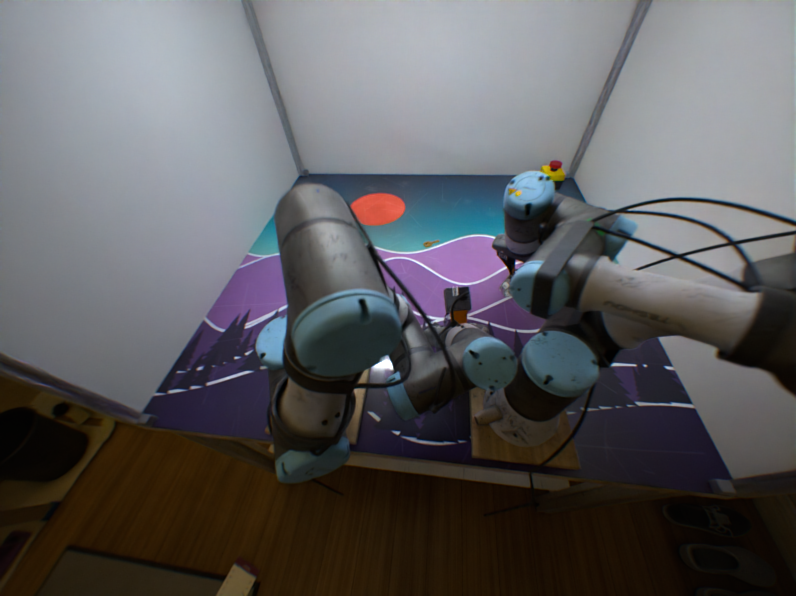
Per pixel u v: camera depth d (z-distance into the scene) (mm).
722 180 502
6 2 368
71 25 433
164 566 1032
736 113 485
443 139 1019
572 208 365
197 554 1053
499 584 963
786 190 409
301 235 217
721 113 511
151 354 590
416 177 1116
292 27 831
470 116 954
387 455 506
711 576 949
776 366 215
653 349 606
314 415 287
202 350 663
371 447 514
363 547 1041
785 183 411
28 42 390
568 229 341
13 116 380
